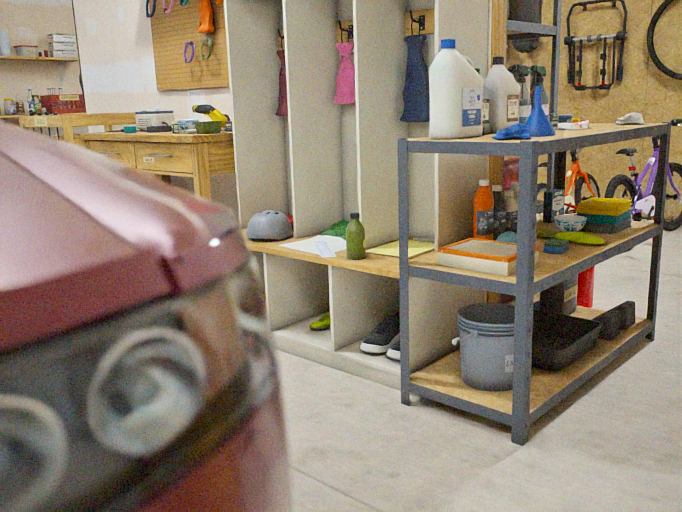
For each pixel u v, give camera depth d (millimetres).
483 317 2320
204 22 3439
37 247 551
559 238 2426
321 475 1872
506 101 2265
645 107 5336
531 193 1822
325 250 2632
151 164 3232
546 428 2095
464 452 1969
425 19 2576
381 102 2602
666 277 3747
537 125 2030
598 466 1872
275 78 3169
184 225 638
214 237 639
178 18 3647
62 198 693
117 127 4344
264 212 2869
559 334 2626
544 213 2799
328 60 2886
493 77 2253
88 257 550
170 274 569
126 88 4181
